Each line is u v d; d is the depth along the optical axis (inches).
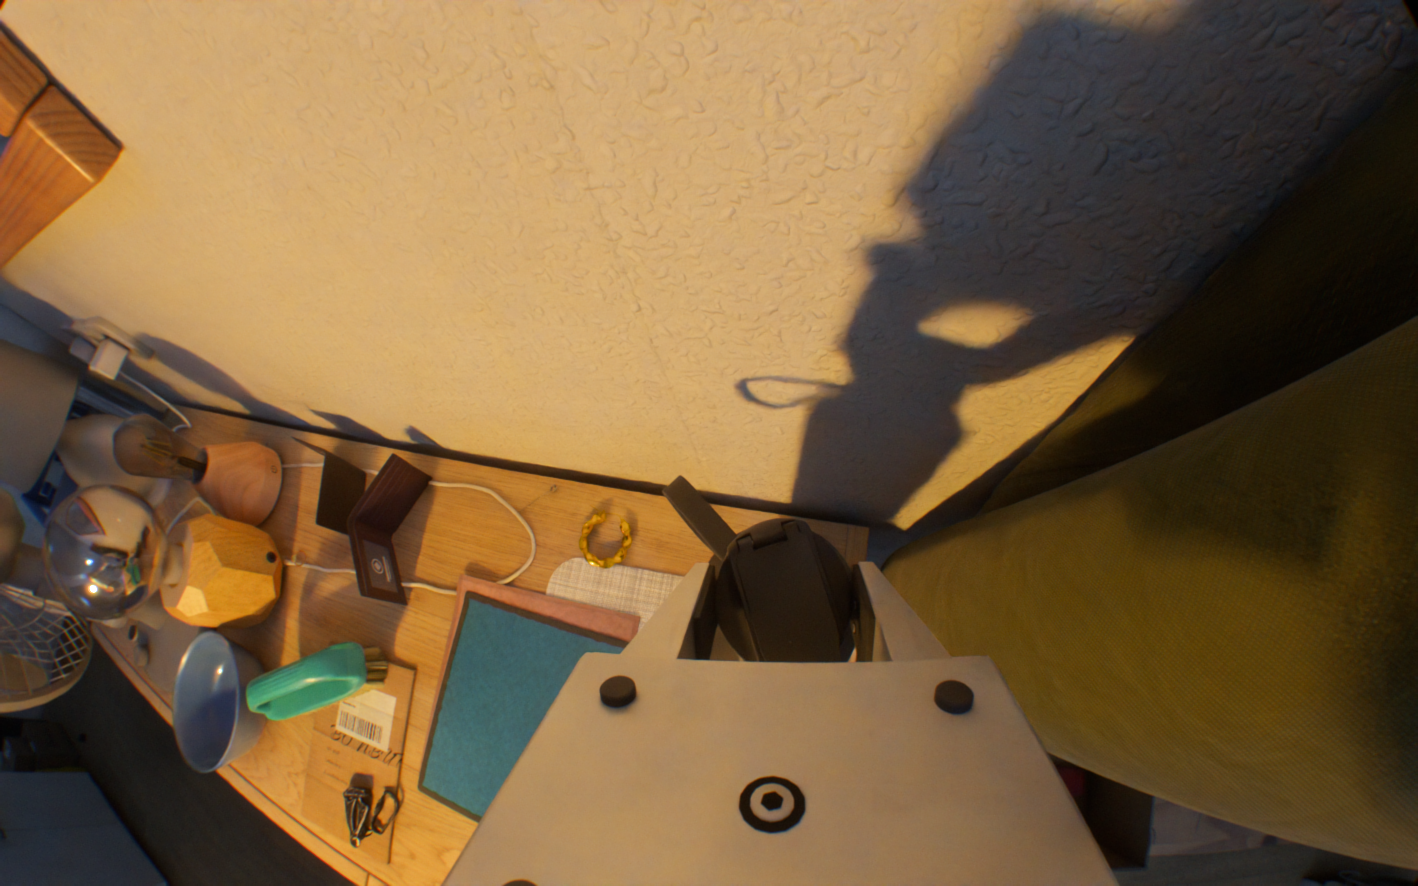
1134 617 4.18
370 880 12.90
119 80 3.92
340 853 13.39
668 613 5.07
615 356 9.65
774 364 8.76
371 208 6.56
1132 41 2.70
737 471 14.38
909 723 2.44
